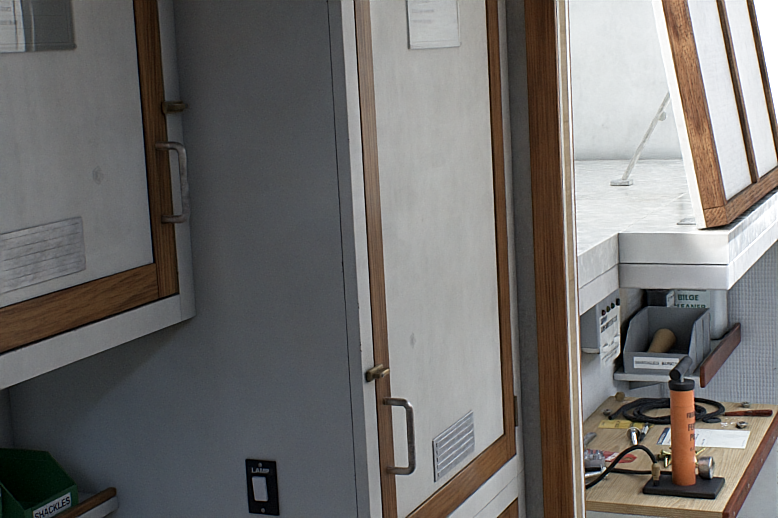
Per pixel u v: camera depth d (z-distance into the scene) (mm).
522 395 2274
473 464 2058
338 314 1694
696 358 3678
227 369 1769
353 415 1707
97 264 1584
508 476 2207
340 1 1629
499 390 2175
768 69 4000
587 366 3447
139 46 1651
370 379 1698
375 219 1724
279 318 1727
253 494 1778
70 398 1874
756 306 4058
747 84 3133
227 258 1743
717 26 2917
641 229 2695
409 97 1830
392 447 1779
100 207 1588
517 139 2210
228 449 1787
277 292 1723
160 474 1835
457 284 2001
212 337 1770
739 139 2933
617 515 2815
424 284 1885
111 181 1607
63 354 1521
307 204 1687
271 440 1759
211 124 1723
